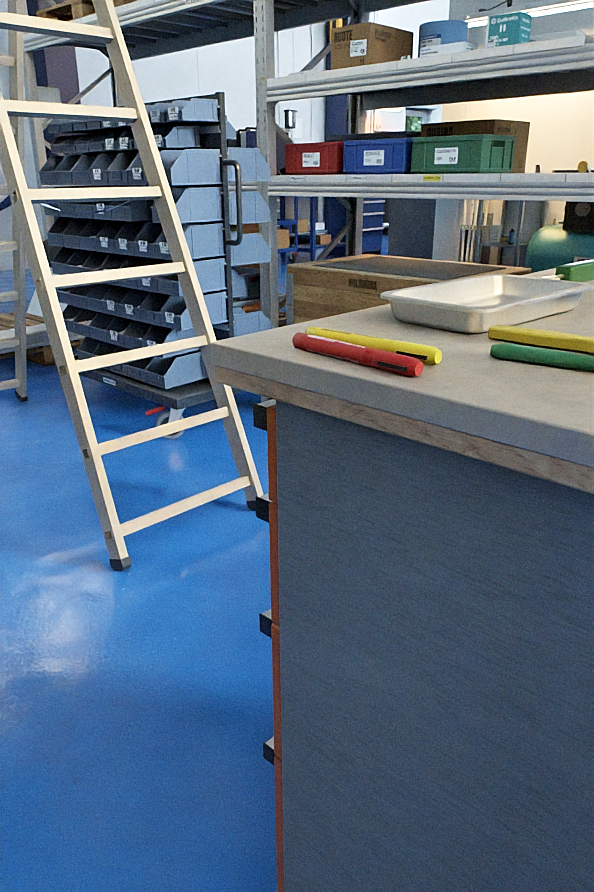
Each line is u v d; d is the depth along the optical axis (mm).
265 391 636
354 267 4008
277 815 898
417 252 7433
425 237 7314
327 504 663
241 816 1214
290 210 11427
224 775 1297
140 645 1658
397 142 3502
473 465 533
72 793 1262
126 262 2976
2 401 3474
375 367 573
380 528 622
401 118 12836
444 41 3591
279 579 750
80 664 1595
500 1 5626
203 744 1368
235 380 662
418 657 633
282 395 621
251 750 1353
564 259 5220
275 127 3993
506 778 597
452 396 501
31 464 2709
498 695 578
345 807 780
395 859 741
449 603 589
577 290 767
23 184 1841
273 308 4354
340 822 795
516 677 560
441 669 616
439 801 666
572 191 2870
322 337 619
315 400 593
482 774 616
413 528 594
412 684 648
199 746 1363
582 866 565
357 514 638
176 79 9321
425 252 7364
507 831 614
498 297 875
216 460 2732
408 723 667
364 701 705
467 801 639
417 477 576
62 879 1107
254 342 667
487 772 611
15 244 2953
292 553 722
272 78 3816
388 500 606
